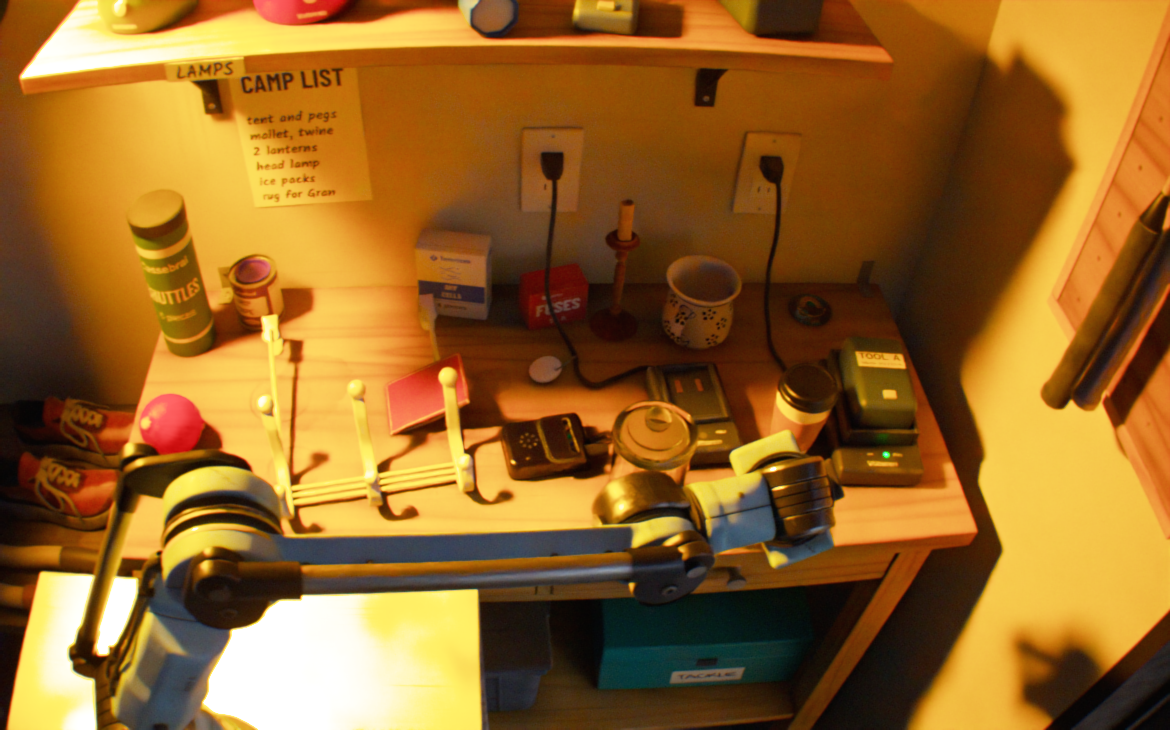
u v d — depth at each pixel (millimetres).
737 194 1146
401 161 1080
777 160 1100
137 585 496
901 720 1269
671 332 1108
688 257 1151
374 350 1128
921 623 1229
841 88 1052
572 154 1085
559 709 1397
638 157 1105
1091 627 821
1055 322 912
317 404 1062
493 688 1303
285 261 1169
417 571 444
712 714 1402
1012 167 987
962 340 1130
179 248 992
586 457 1013
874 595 1120
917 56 1023
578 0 747
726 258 1230
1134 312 681
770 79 1038
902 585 1109
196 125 1010
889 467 1007
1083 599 841
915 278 1266
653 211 1165
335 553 474
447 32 736
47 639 838
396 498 979
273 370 1040
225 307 1164
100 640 849
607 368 1132
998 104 1006
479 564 459
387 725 826
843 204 1178
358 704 838
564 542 525
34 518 1155
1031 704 920
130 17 713
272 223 1124
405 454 1021
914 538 980
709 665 1367
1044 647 907
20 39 888
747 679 1429
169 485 487
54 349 1237
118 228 1100
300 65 719
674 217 1175
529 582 466
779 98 1058
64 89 698
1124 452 786
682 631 1345
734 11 771
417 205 1128
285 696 835
